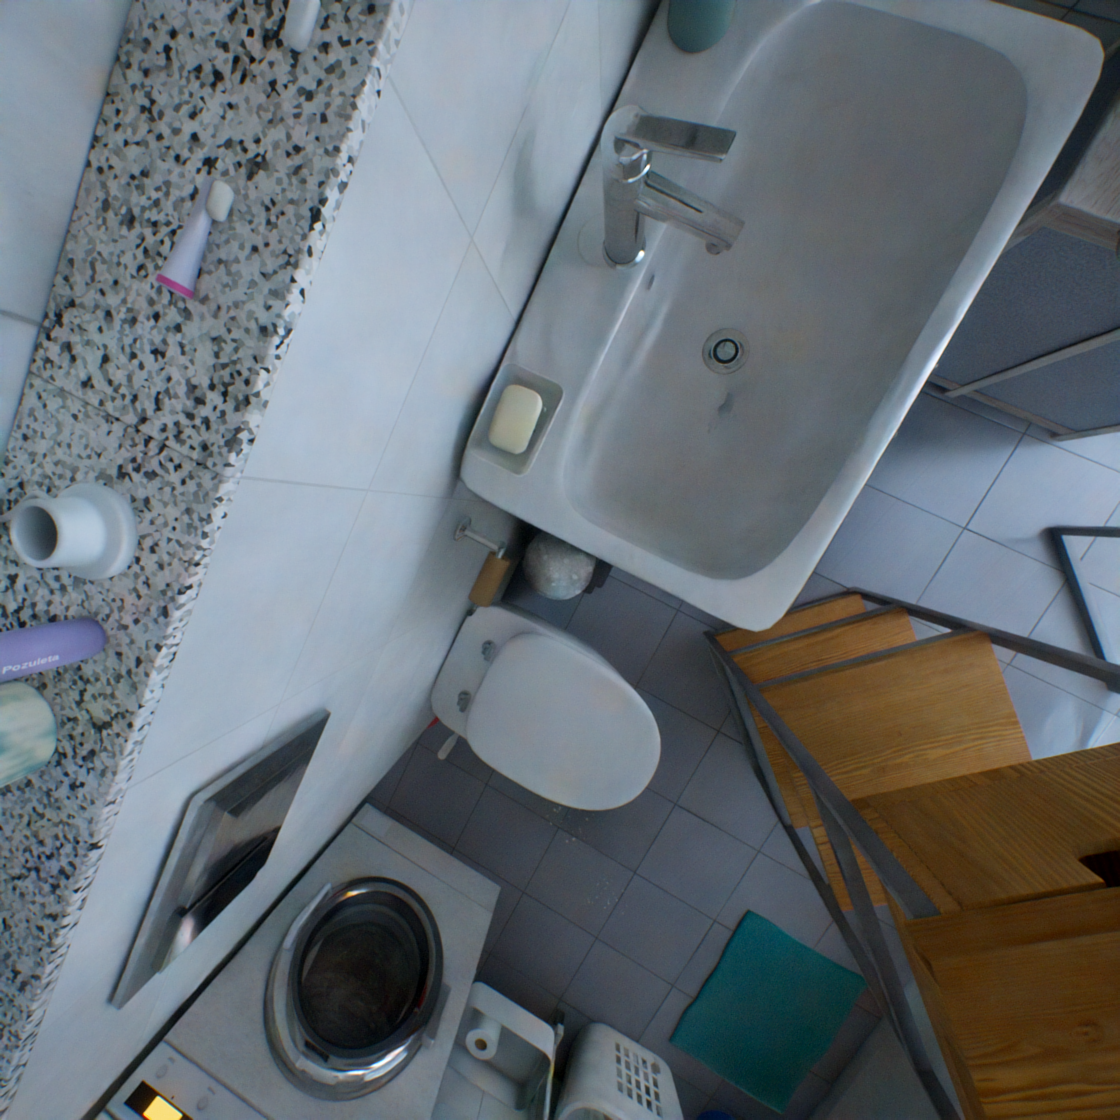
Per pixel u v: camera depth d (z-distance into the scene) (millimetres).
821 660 1027
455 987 1147
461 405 486
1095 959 330
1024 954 339
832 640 1020
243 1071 855
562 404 504
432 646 877
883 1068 1219
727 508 604
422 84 247
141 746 280
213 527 252
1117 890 351
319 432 301
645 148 328
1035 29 403
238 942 1090
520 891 1486
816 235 565
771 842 1327
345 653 509
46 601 272
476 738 978
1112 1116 336
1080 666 620
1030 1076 344
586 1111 1464
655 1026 1435
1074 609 1148
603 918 1440
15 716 259
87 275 250
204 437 244
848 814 509
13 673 226
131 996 389
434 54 245
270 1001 948
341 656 503
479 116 301
